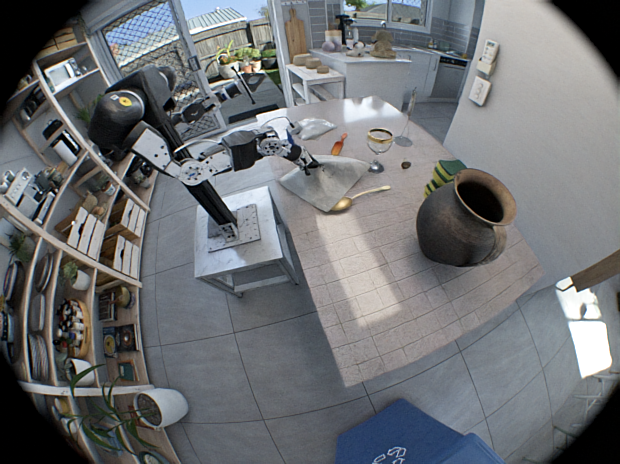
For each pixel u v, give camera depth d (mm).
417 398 820
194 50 1288
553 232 472
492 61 400
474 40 1571
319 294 523
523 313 971
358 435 643
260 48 3924
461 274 517
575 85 177
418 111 2353
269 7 1113
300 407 849
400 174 733
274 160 816
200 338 1071
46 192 587
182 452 590
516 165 559
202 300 1207
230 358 1009
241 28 3208
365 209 655
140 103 275
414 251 568
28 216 451
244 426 772
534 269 488
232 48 3634
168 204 1696
